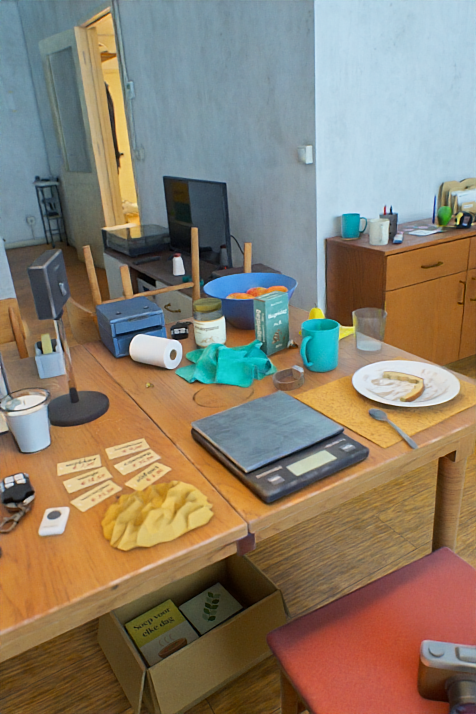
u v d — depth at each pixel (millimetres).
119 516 762
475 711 753
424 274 2343
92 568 705
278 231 2755
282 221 2702
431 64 2508
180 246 3229
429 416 985
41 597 667
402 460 894
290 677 876
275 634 937
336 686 845
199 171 3327
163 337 1371
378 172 2553
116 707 1317
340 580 1626
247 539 787
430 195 2763
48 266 942
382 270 2244
